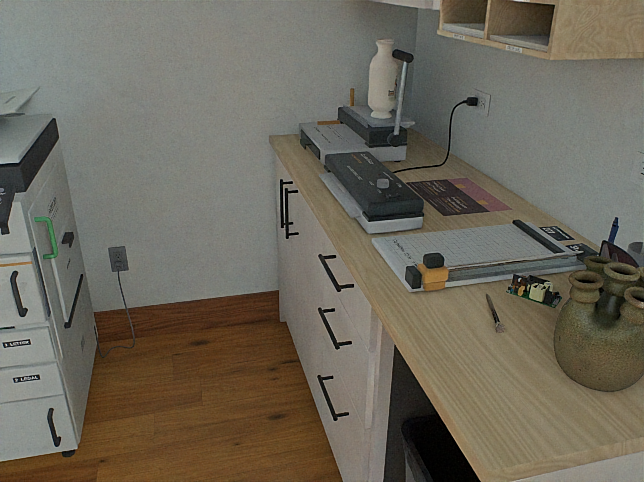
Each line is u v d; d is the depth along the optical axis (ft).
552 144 4.960
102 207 7.393
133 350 8.019
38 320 5.268
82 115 6.852
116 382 7.388
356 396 4.754
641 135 3.982
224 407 6.987
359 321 4.441
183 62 6.887
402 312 3.595
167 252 7.893
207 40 6.850
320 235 5.464
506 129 5.638
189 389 7.282
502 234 4.547
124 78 6.795
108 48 6.611
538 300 3.695
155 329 8.297
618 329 2.720
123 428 6.642
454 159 6.581
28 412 5.660
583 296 2.777
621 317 2.727
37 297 5.170
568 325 2.874
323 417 6.201
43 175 5.713
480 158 6.189
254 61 7.094
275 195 7.939
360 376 4.571
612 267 2.841
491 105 5.862
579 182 4.668
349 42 7.292
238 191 7.775
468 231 4.594
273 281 8.525
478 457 2.517
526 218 5.005
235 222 7.960
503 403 2.837
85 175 7.164
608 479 2.701
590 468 2.622
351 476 5.209
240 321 8.609
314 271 5.898
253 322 8.676
